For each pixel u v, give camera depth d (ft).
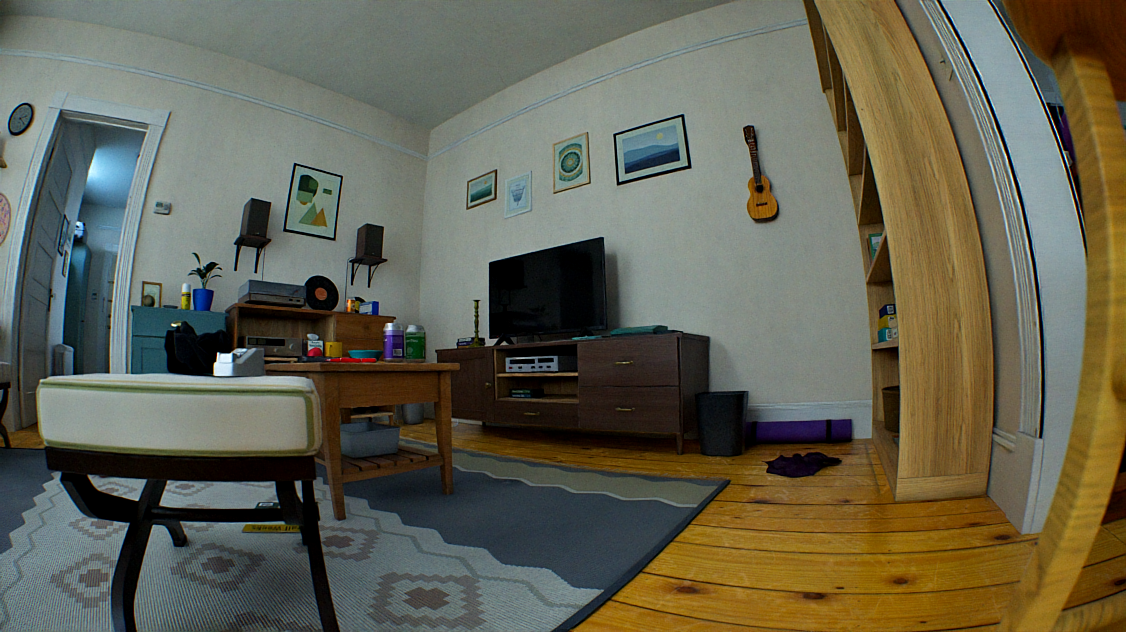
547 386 9.350
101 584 1.074
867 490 3.481
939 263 2.899
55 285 5.731
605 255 8.816
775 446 6.207
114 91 4.318
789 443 6.300
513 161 10.455
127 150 8.447
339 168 10.015
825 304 6.387
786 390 6.696
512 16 7.943
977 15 1.703
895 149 3.104
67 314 8.630
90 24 2.990
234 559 2.100
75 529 1.420
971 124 2.332
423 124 12.308
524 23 8.219
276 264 8.571
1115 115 0.210
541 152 9.949
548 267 8.602
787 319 6.751
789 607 1.852
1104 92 0.215
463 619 1.943
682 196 7.914
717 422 5.963
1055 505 0.391
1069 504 0.342
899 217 3.120
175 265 6.375
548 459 6.378
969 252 2.715
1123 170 0.228
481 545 3.036
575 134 9.409
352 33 7.561
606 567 2.647
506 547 3.011
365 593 2.095
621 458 6.282
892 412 4.643
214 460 1.201
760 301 7.031
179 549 1.945
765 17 6.849
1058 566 0.324
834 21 3.330
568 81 9.627
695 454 6.222
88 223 10.428
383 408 10.081
